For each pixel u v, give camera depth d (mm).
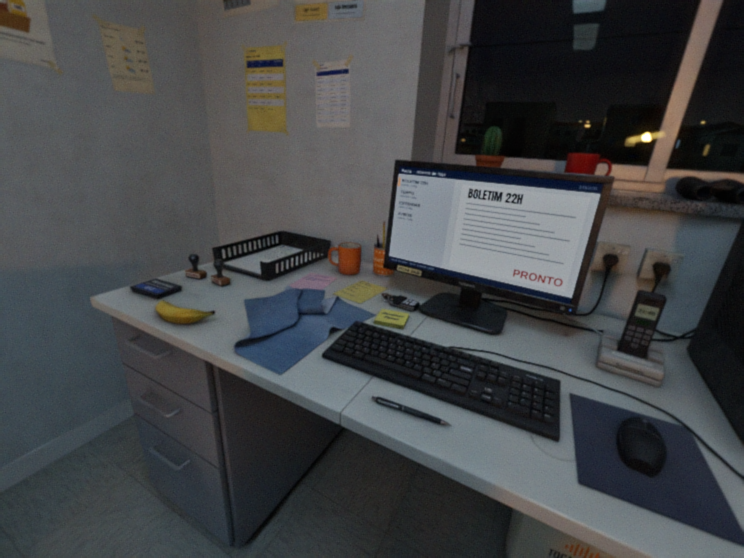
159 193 1429
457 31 1179
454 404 603
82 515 1120
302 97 1281
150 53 1291
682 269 890
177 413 911
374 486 1273
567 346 815
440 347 727
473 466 489
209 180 1618
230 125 1488
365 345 729
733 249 716
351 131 1225
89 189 1215
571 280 777
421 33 1027
